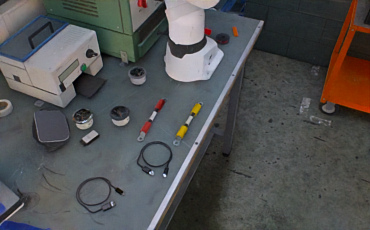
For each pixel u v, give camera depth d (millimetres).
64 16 1189
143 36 1264
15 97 1101
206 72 1171
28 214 825
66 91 1043
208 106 1073
